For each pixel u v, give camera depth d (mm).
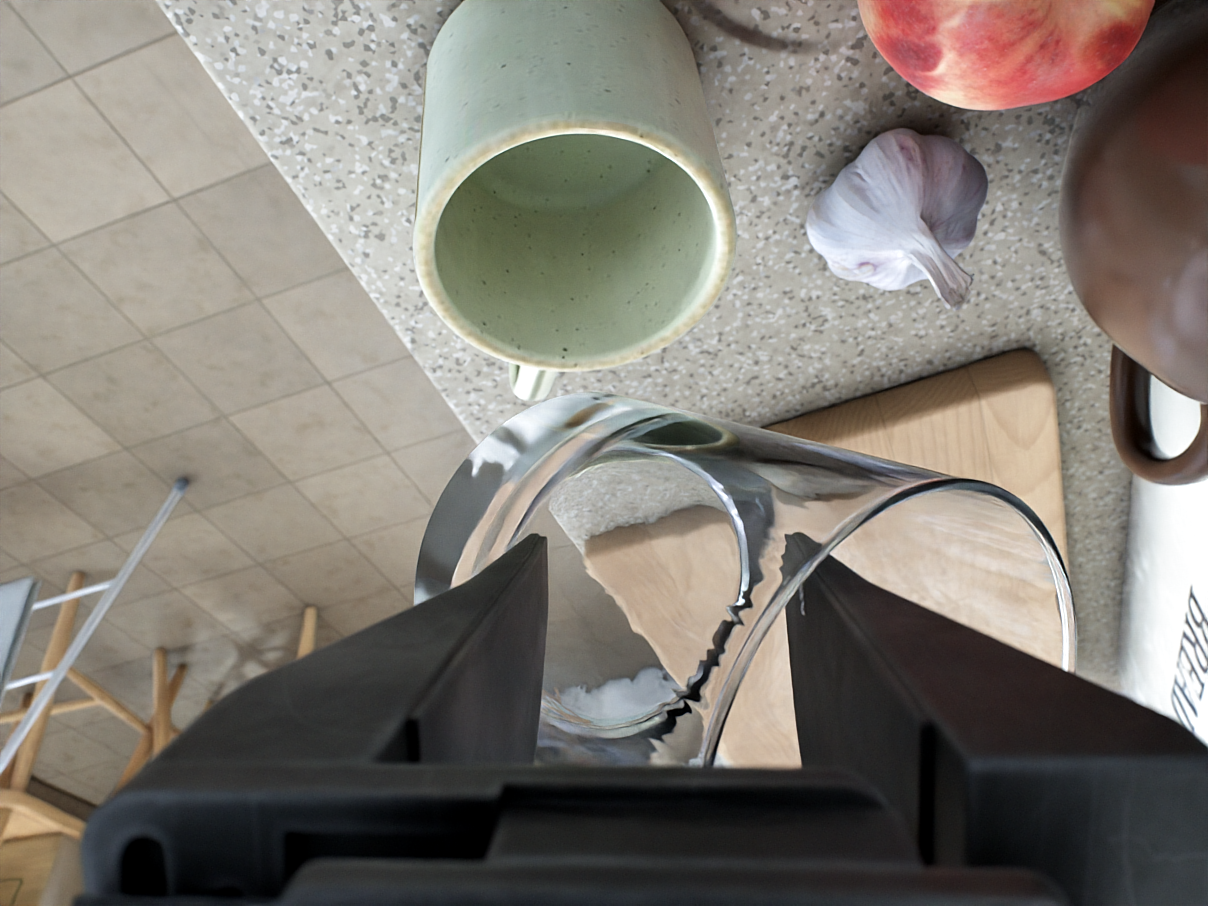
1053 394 455
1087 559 603
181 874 76
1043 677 95
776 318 435
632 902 62
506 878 64
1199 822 79
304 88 339
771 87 353
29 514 1907
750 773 77
